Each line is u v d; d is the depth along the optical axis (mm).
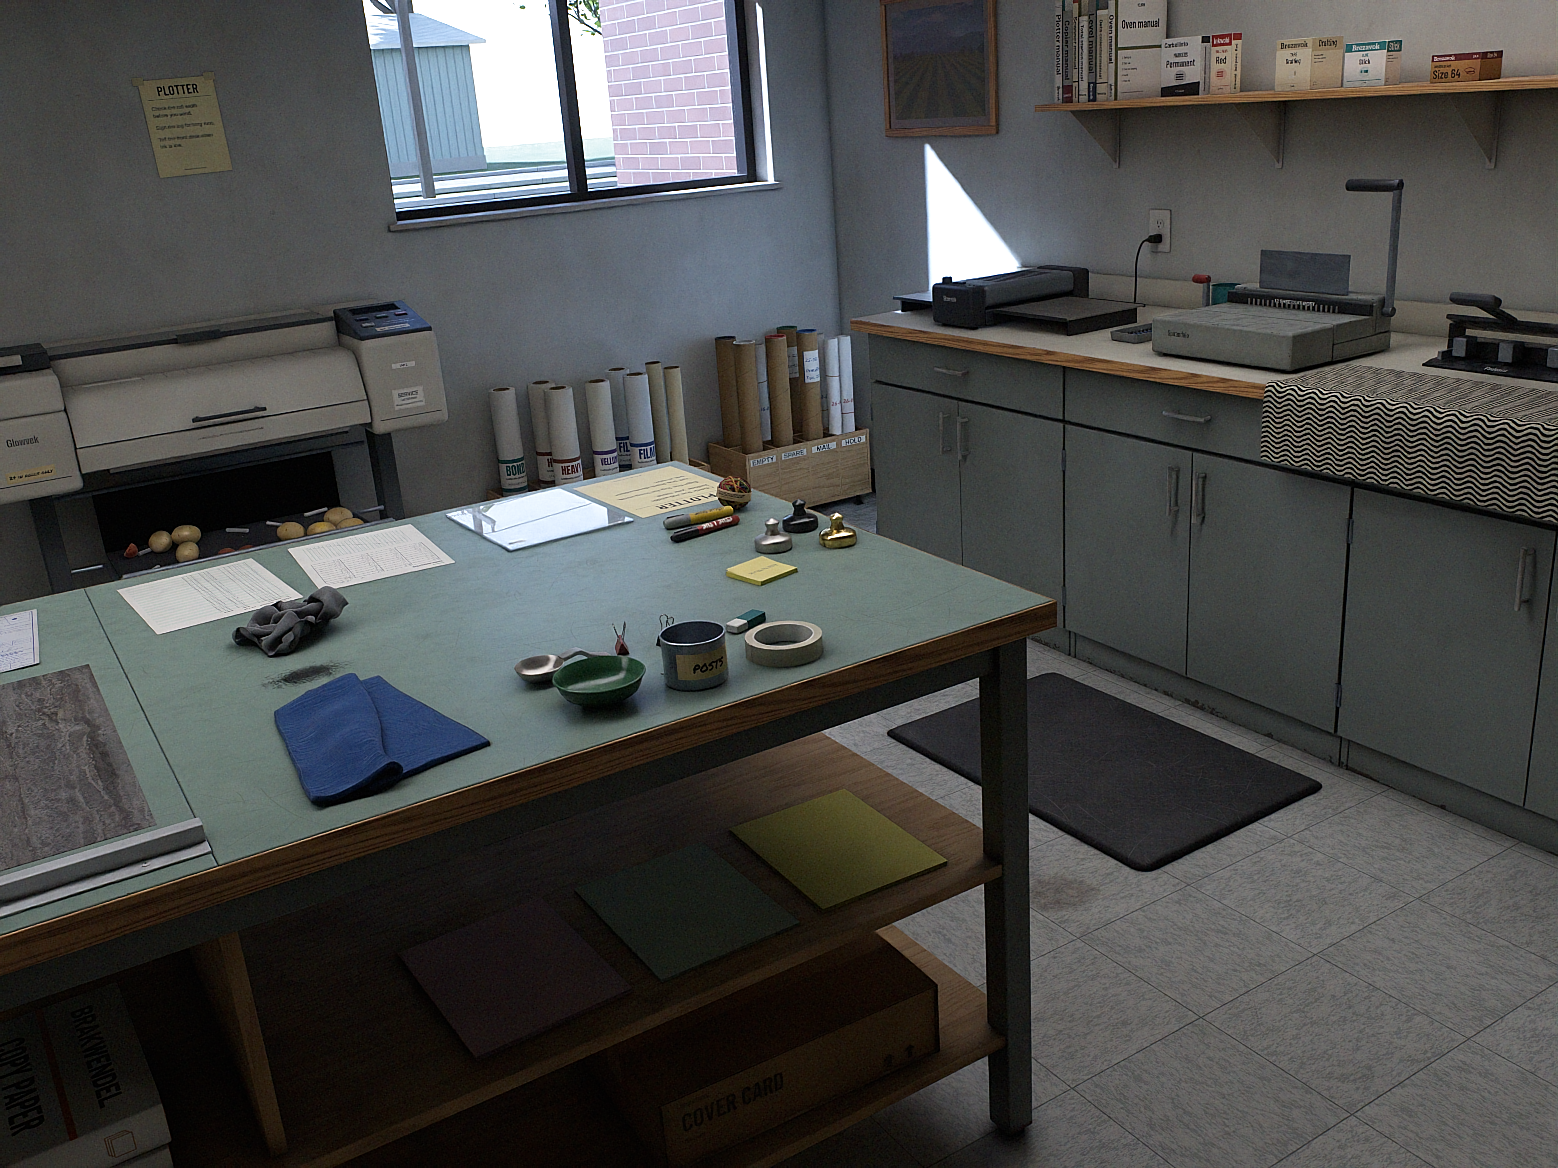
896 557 2109
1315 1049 2325
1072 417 3702
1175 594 3530
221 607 2110
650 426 4998
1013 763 1964
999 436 3978
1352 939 2606
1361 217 3549
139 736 1673
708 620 1910
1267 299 3456
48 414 3676
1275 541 3218
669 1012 1749
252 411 3908
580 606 2001
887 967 2094
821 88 5362
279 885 1442
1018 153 4560
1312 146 3622
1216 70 3639
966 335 3927
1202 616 3468
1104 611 3772
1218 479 3321
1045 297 4166
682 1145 1884
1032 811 3138
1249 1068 2292
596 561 2196
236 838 1412
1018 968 2079
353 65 4441
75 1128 1454
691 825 2184
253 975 1879
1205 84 3709
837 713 1786
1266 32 3660
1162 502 3494
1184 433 3379
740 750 1718
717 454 5406
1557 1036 2312
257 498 4415
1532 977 2463
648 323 5216
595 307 5086
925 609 1890
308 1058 1702
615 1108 2018
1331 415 2925
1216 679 3478
